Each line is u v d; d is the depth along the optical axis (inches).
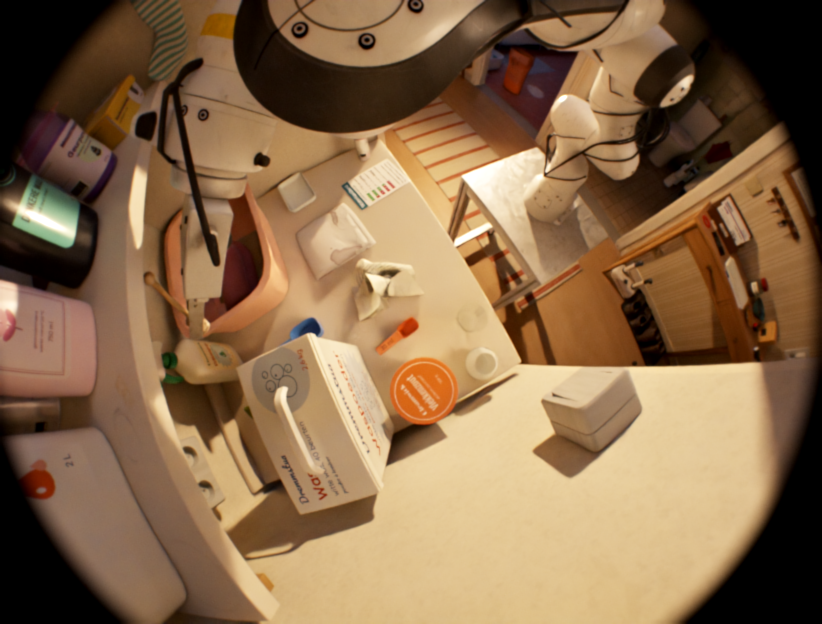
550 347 53.66
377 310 20.77
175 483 3.88
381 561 5.89
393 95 2.94
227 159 5.33
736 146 33.77
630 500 3.54
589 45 4.64
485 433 12.76
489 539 5.16
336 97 2.79
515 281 56.85
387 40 2.16
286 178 24.75
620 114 11.18
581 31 3.62
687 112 44.10
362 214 23.30
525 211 29.60
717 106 32.57
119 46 4.51
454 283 21.66
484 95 71.17
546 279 27.73
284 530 9.99
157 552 3.04
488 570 4.05
